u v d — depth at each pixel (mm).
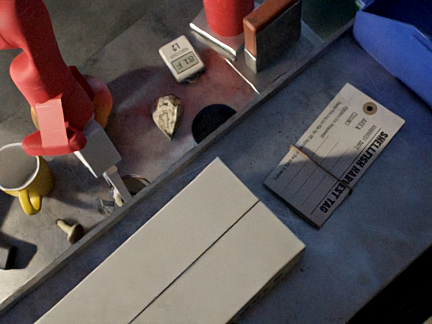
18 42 682
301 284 522
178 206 489
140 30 1182
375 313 1774
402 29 511
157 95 1130
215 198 488
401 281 1798
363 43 584
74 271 545
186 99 1121
